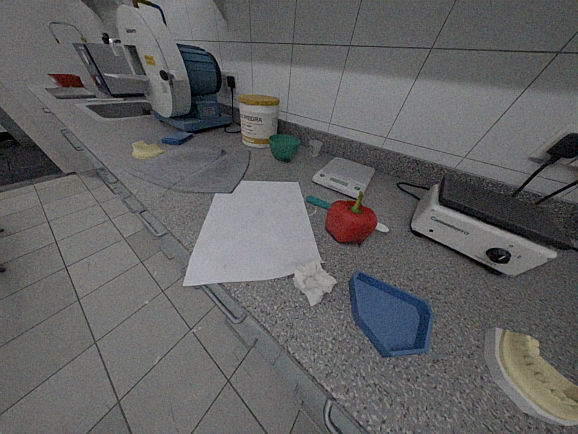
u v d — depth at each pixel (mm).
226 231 297
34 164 1949
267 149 608
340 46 459
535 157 352
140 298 984
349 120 540
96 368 754
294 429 673
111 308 934
